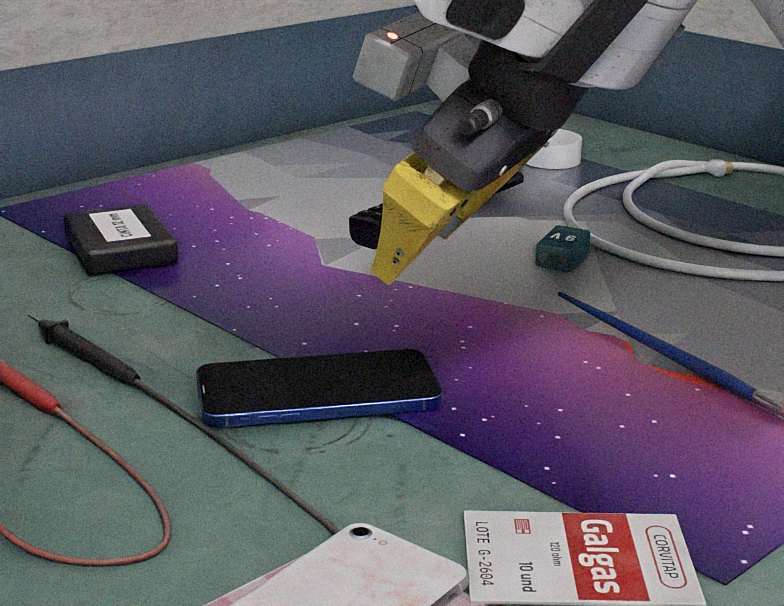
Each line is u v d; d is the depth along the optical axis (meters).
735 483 0.663
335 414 0.715
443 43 0.636
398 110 1.329
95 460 0.672
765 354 0.806
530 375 0.772
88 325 0.826
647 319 0.852
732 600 0.574
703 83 1.233
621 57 0.580
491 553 0.596
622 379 0.770
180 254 0.940
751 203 1.081
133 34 1.103
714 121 1.233
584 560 0.593
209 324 0.832
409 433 0.706
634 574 0.583
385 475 0.665
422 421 0.716
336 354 0.774
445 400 0.740
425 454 0.686
